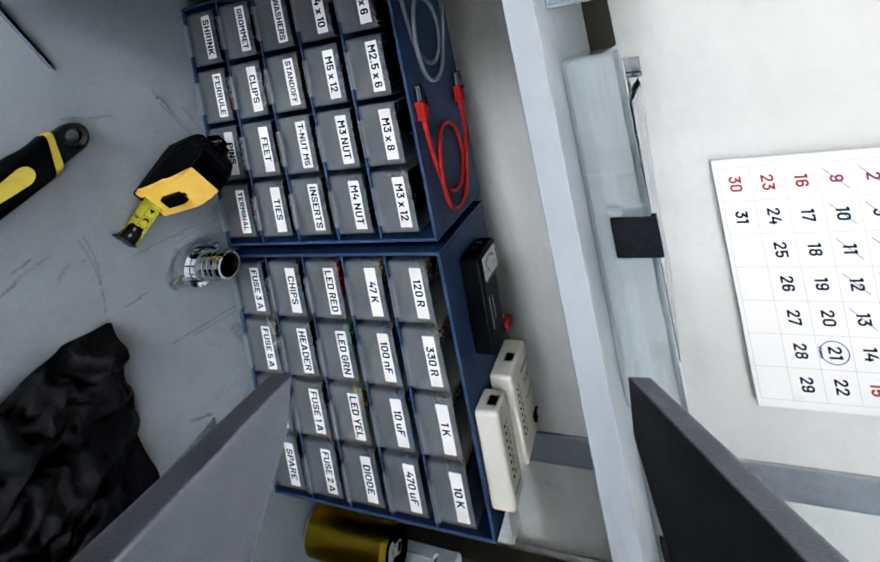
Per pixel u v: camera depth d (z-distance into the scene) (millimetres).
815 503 573
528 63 334
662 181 614
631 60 496
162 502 58
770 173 556
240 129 595
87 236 476
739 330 593
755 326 574
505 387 547
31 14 467
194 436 536
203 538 66
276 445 92
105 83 517
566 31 438
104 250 487
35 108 456
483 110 699
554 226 336
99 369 445
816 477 570
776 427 586
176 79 594
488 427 499
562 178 331
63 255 455
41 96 462
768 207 560
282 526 617
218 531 70
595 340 331
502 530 693
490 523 501
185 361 542
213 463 68
